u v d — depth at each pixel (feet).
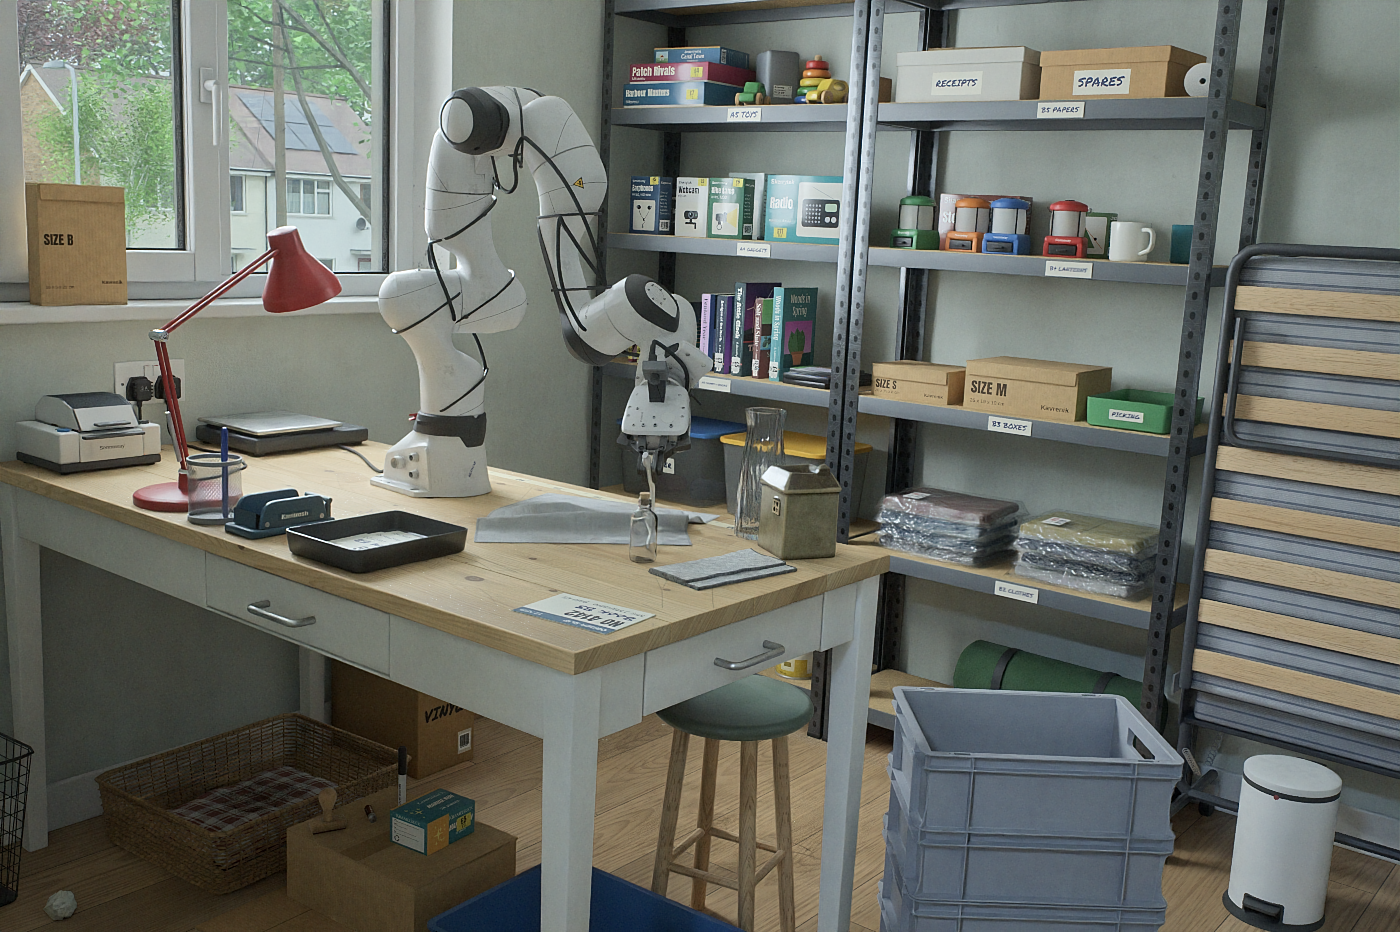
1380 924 8.295
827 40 11.257
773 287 11.276
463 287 7.526
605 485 12.463
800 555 6.597
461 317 7.550
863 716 6.925
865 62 9.928
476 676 5.520
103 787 8.498
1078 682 9.897
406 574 6.020
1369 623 8.102
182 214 9.202
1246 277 8.326
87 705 8.814
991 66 9.393
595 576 6.129
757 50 11.711
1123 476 10.068
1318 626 8.236
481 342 11.013
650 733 10.820
